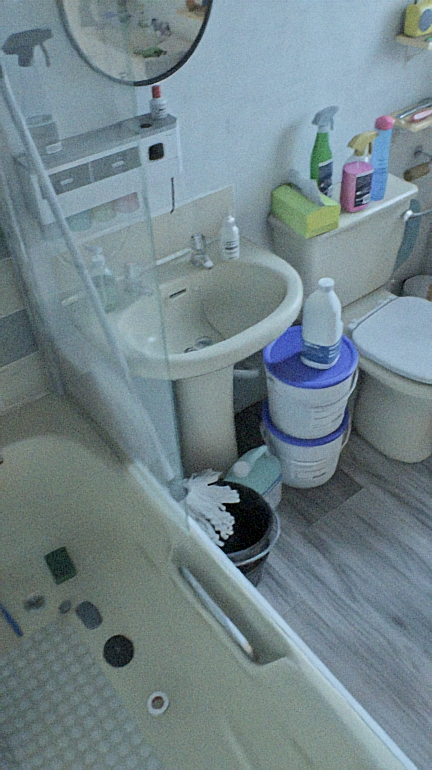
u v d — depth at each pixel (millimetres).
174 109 1671
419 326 2166
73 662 1693
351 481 2300
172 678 1649
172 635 1682
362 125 2151
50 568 1865
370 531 2144
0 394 1796
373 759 1155
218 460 2108
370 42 1976
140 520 1650
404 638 1873
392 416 2257
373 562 2059
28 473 1824
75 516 1908
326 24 1834
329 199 1955
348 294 2277
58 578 1841
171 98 1649
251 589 1416
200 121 1741
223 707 1553
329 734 1232
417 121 2128
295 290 1775
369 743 1174
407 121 2146
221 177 1890
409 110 2191
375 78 2072
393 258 2330
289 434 2117
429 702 1741
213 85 1707
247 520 2025
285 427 2104
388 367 2069
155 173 1612
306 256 2021
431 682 1780
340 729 1200
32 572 1894
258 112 1848
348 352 2027
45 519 1934
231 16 1632
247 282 1929
